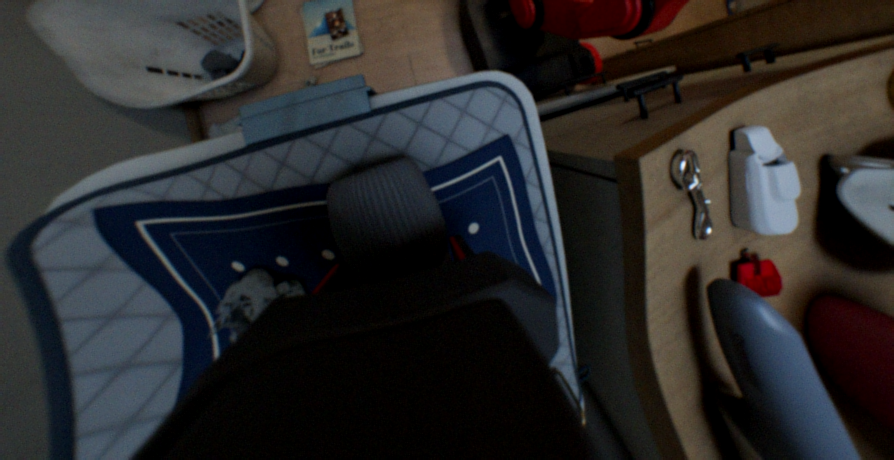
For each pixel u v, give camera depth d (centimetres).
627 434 21.0
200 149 13.0
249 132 13.5
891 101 21.4
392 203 10.6
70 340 11.3
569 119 43.1
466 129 16.8
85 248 11.3
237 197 13.1
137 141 51.5
